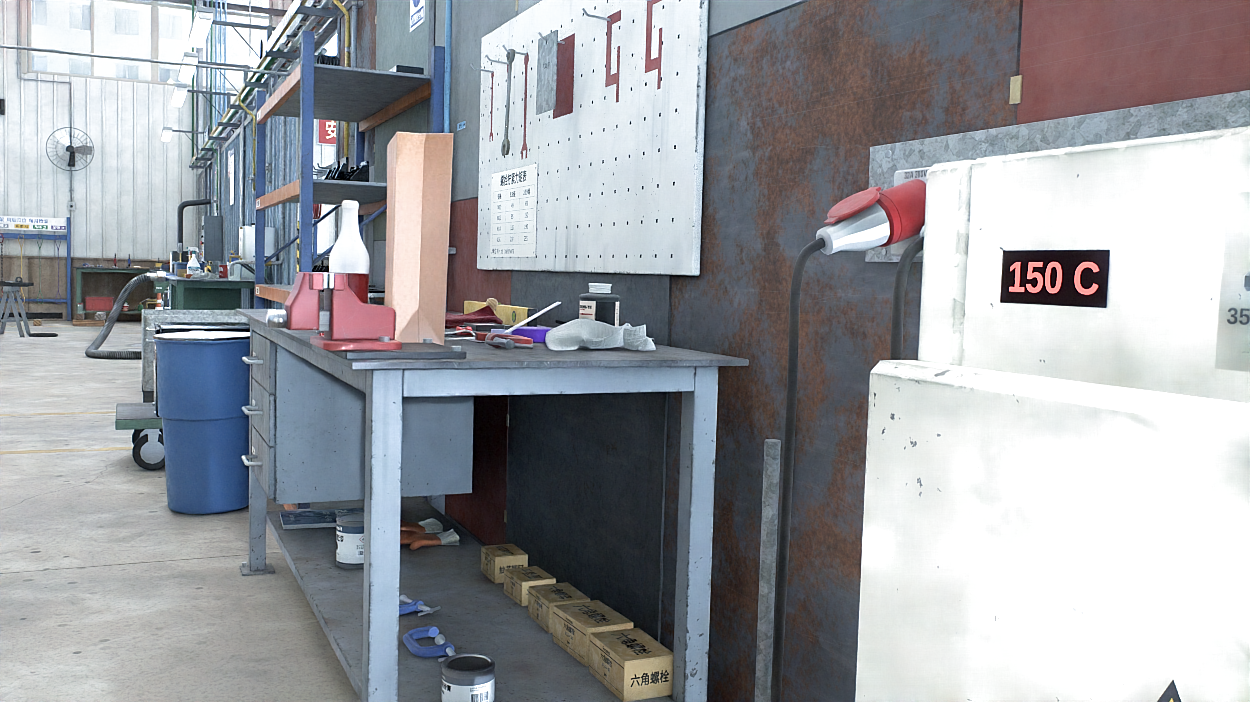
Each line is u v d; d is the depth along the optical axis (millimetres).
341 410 3111
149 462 5152
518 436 3264
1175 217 557
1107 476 541
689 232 2223
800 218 1897
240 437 4349
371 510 1768
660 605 2393
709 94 2193
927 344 730
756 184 2029
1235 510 479
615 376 1930
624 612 2569
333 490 3118
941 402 652
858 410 1747
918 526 671
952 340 708
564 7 2856
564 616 2331
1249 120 1131
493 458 3488
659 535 2388
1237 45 1150
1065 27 1361
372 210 4957
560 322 2480
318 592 2693
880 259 1685
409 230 2035
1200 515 494
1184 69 1208
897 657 689
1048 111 1386
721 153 2149
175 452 4276
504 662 2250
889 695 696
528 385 1864
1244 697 475
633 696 2066
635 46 2458
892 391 693
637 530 2503
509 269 3272
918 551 671
